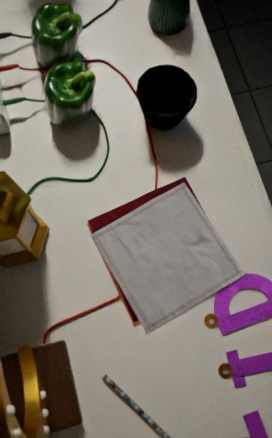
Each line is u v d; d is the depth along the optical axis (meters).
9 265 0.665
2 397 0.402
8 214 0.532
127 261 0.676
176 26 0.773
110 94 0.759
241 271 0.673
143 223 0.692
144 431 0.615
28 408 0.540
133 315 0.656
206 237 0.689
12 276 0.671
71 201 0.705
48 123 0.742
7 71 0.769
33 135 0.736
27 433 0.500
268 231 0.697
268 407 0.626
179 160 0.728
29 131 0.738
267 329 0.655
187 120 0.748
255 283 0.671
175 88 0.721
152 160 0.727
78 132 0.739
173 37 0.793
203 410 0.623
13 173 0.717
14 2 0.809
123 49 0.785
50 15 0.715
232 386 0.633
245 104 1.776
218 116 0.751
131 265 0.673
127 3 0.812
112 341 0.647
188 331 0.653
